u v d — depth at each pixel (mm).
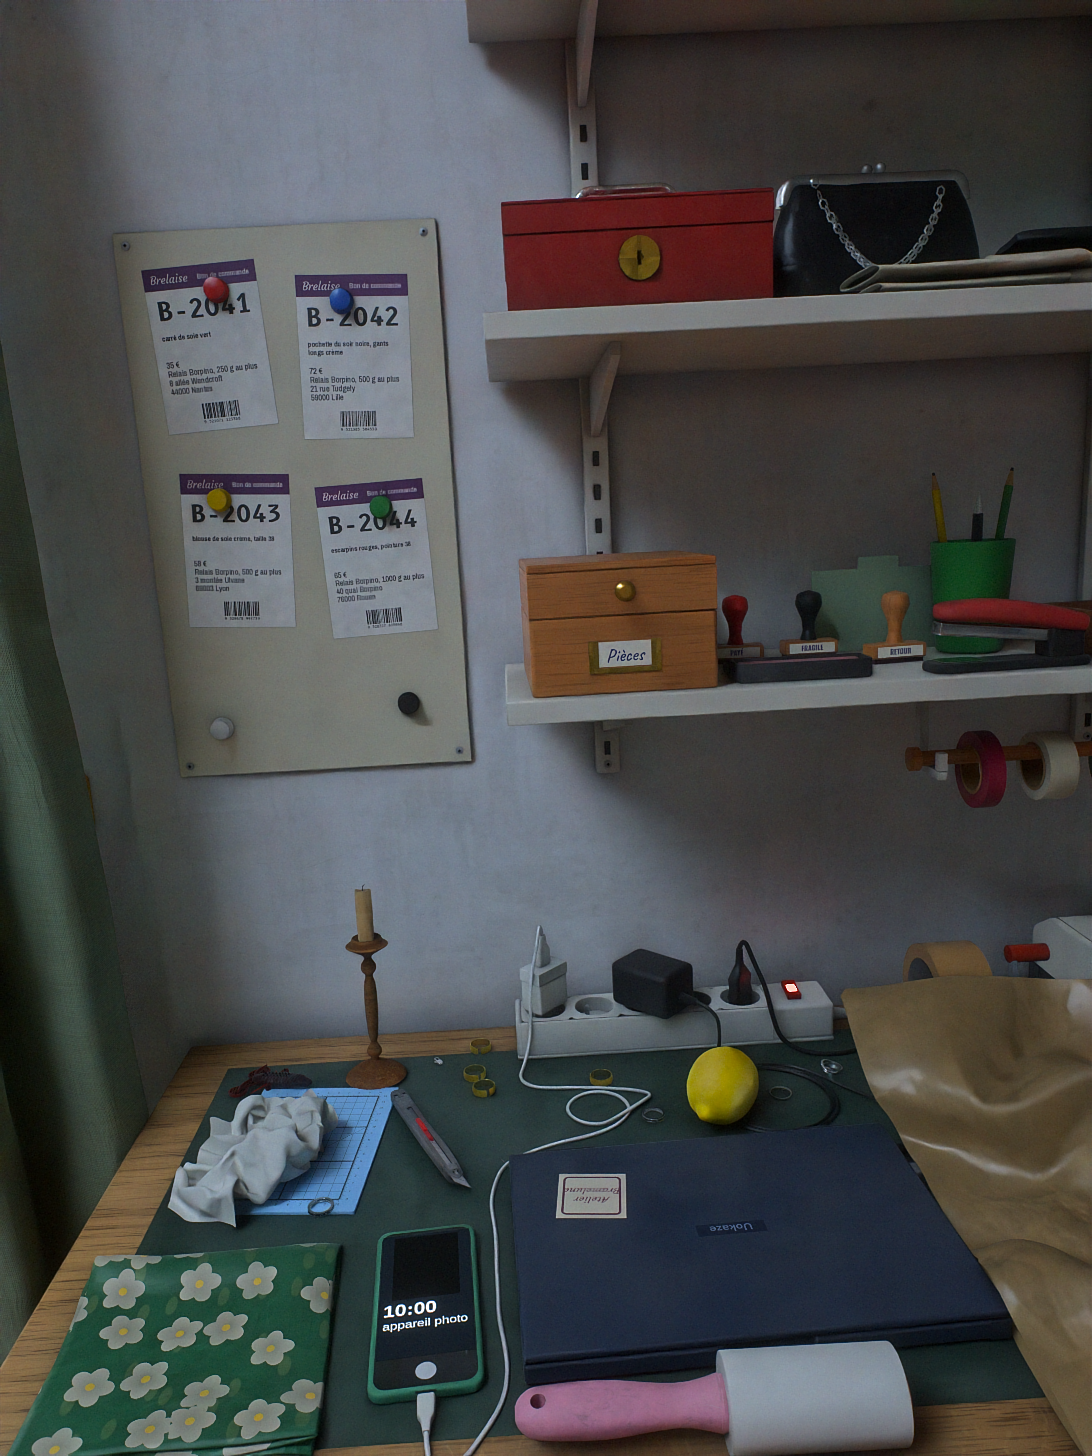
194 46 919
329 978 1102
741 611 930
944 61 940
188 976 1096
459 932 1096
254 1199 805
